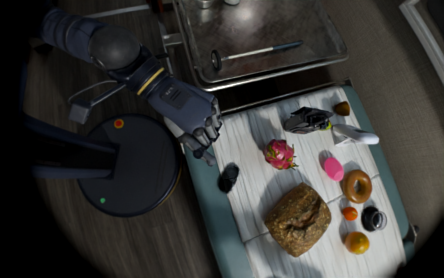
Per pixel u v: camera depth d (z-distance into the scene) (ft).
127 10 4.975
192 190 3.973
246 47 1.741
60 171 1.739
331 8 2.670
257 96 4.969
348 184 1.846
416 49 1.775
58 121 3.780
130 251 3.348
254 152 1.857
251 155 1.842
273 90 5.034
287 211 1.539
